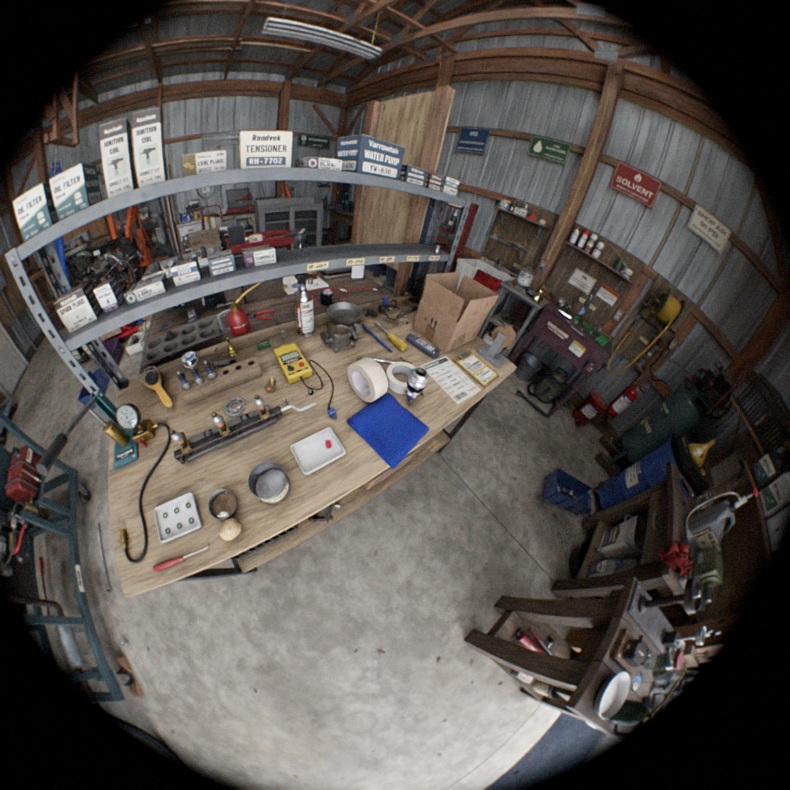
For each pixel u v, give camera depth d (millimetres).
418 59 1366
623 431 1688
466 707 384
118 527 253
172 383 559
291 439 527
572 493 1343
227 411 542
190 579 378
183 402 526
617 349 1554
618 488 1092
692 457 603
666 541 374
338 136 3246
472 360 869
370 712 382
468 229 2187
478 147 1763
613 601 313
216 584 722
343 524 1111
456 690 475
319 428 564
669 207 654
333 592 846
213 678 343
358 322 931
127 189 199
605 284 1461
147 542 265
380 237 1185
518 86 978
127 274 1383
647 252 1021
